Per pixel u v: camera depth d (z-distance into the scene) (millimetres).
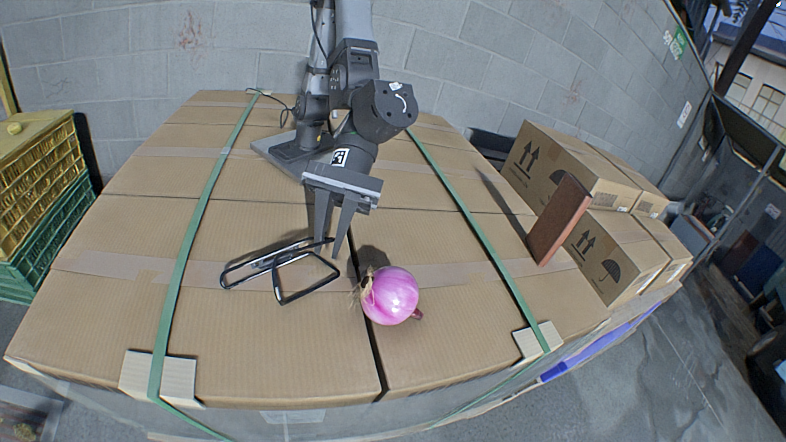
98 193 993
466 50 1111
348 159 360
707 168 2792
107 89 741
